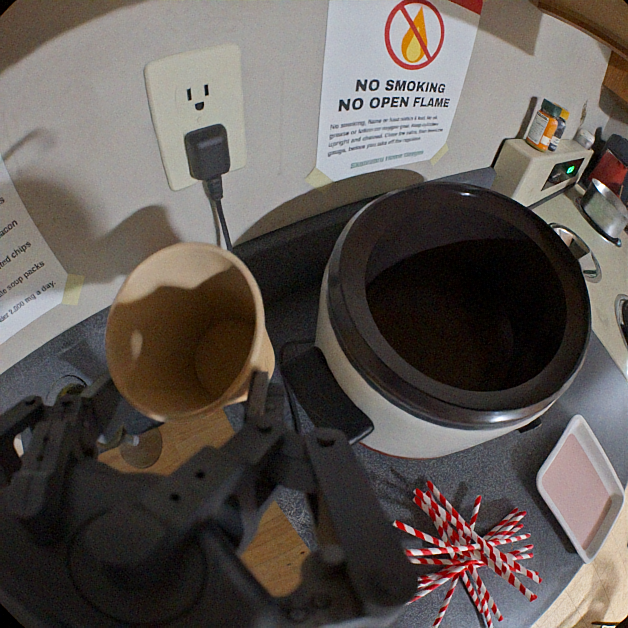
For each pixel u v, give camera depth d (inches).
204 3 4.21
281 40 6.29
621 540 25.80
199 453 2.54
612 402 12.68
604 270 20.06
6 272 5.84
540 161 16.14
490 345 12.35
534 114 16.20
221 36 5.36
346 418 7.92
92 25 2.91
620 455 10.49
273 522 9.66
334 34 6.74
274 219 12.26
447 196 11.45
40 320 8.07
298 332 14.54
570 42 9.90
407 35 7.63
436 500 10.40
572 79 14.32
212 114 7.12
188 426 11.51
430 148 13.85
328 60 7.54
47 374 8.97
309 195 12.29
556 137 16.20
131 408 4.65
